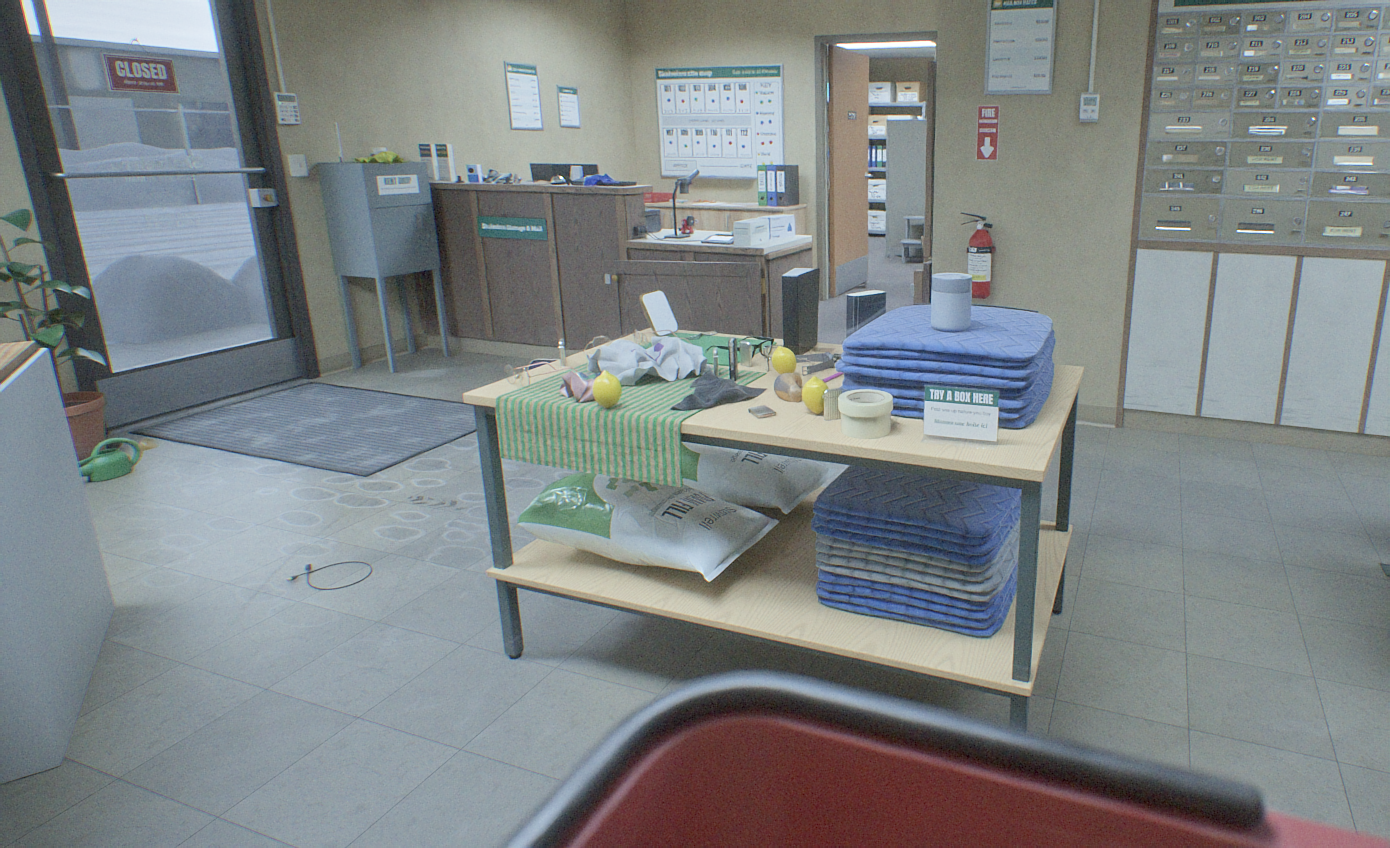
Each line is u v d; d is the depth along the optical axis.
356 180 4.400
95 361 3.641
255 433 3.678
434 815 1.613
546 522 1.997
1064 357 3.852
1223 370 3.631
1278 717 1.907
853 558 1.840
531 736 1.829
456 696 1.958
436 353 5.105
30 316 3.175
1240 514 2.954
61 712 1.787
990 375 1.677
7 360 1.925
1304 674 2.063
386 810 1.624
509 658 2.103
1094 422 3.876
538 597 2.385
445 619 2.272
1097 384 3.832
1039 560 2.091
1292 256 3.430
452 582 2.463
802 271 2.261
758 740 0.245
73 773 1.714
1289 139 3.326
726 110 6.746
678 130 6.935
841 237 7.025
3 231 3.277
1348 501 3.069
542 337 4.896
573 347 4.837
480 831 1.577
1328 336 3.458
